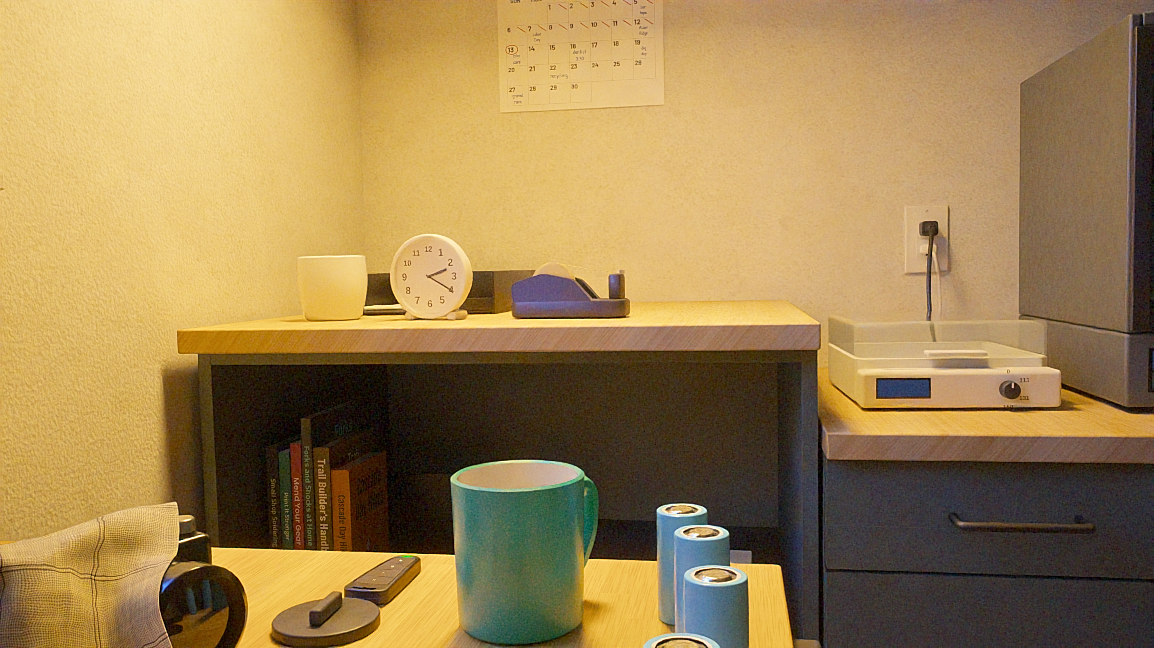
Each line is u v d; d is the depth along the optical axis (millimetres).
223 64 1266
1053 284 1307
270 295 1387
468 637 565
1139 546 978
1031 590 999
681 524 570
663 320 1090
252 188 1339
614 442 1685
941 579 1013
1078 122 1206
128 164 1064
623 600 622
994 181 1560
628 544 1195
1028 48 1538
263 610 618
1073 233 1228
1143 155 1043
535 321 1126
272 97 1400
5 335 882
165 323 1130
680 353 1064
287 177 1445
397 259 1205
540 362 1091
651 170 1651
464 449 1732
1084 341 1194
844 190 1600
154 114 1113
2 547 489
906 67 1571
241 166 1310
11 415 888
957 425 1028
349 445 1312
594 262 1678
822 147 1602
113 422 1034
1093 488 982
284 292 1431
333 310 1222
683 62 1631
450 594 641
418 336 1068
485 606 550
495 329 1053
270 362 1146
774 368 1631
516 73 1677
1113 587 985
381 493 1356
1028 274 1417
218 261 1248
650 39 1635
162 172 1128
